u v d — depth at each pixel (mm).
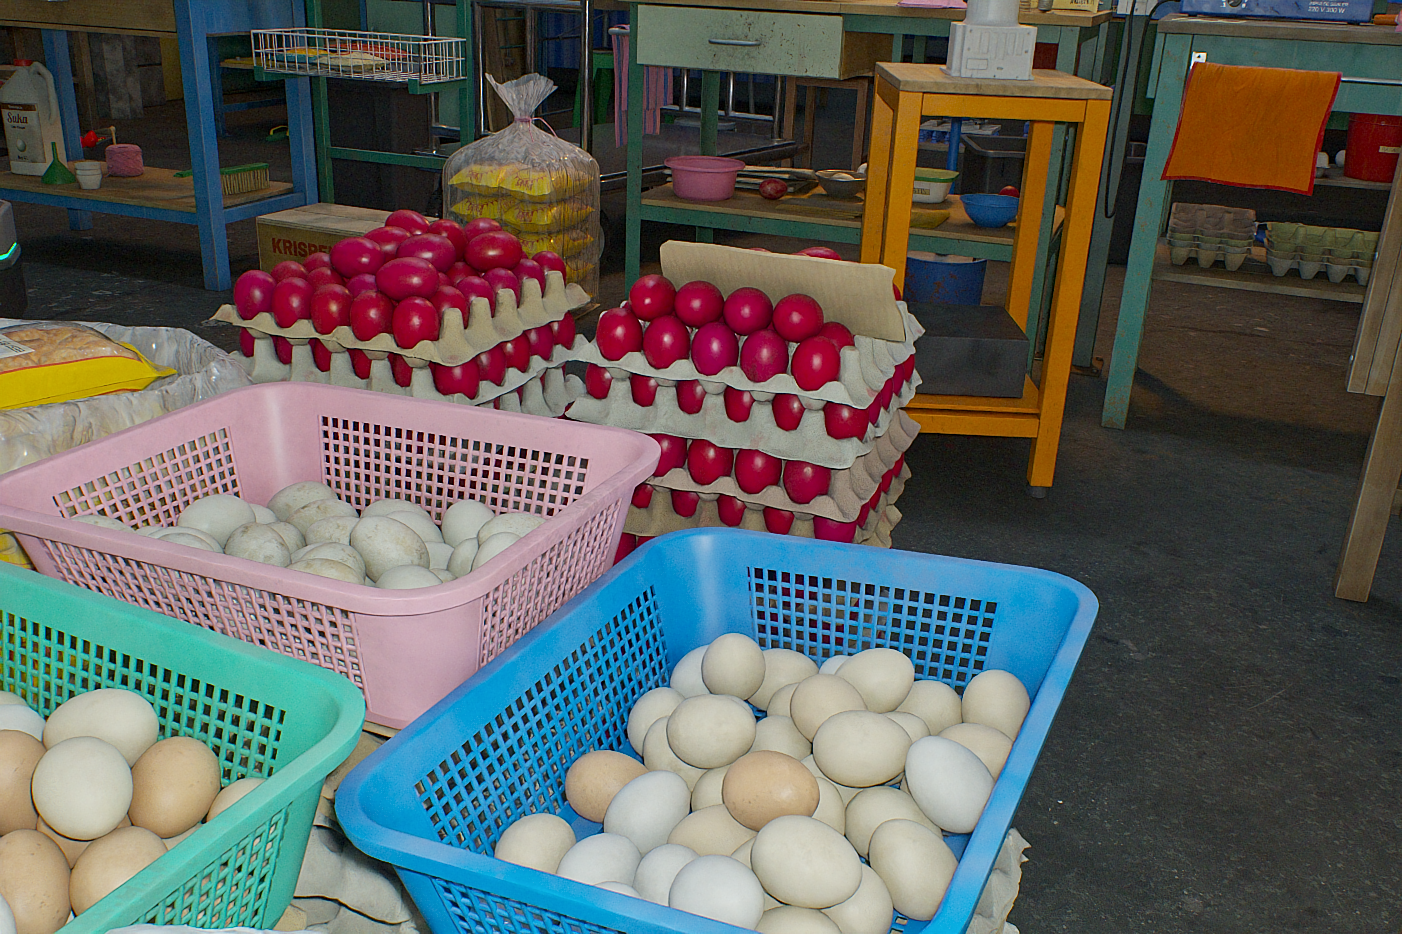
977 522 1992
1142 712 1496
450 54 5012
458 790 717
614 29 2568
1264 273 2373
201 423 1006
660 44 2479
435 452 1009
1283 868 1242
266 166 3312
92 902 582
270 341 1281
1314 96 2069
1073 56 2230
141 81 6316
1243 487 2175
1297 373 2825
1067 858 1243
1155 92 2207
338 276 1281
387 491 1272
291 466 1065
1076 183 1902
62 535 784
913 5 2238
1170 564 1877
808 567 919
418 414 1012
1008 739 786
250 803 571
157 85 6418
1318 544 1965
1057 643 826
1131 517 2035
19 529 802
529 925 607
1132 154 4030
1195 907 1185
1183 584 1817
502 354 1263
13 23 3060
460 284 1263
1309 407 2601
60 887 592
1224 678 1576
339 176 4071
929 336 2063
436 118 3427
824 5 2339
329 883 829
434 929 654
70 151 3599
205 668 701
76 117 3598
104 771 606
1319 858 1259
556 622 819
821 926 632
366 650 735
